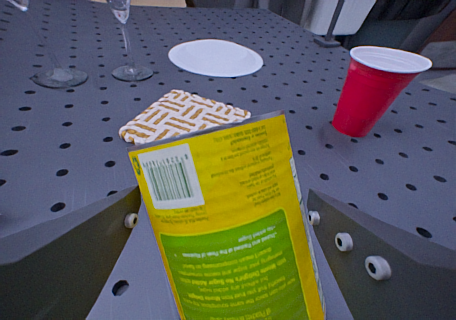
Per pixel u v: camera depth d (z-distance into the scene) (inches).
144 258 8.58
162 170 3.44
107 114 14.81
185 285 3.85
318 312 4.26
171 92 16.89
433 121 17.83
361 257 3.02
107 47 22.70
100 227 3.25
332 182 12.27
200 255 3.55
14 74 17.03
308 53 26.92
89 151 12.30
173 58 22.05
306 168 12.87
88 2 32.74
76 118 14.23
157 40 25.44
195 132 3.20
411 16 70.47
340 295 8.28
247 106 17.16
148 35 26.34
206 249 3.50
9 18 23.63
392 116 17.97
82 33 24.56
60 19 26.36
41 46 21.22
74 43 22.46
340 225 3.43
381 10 69.84
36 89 16.06
